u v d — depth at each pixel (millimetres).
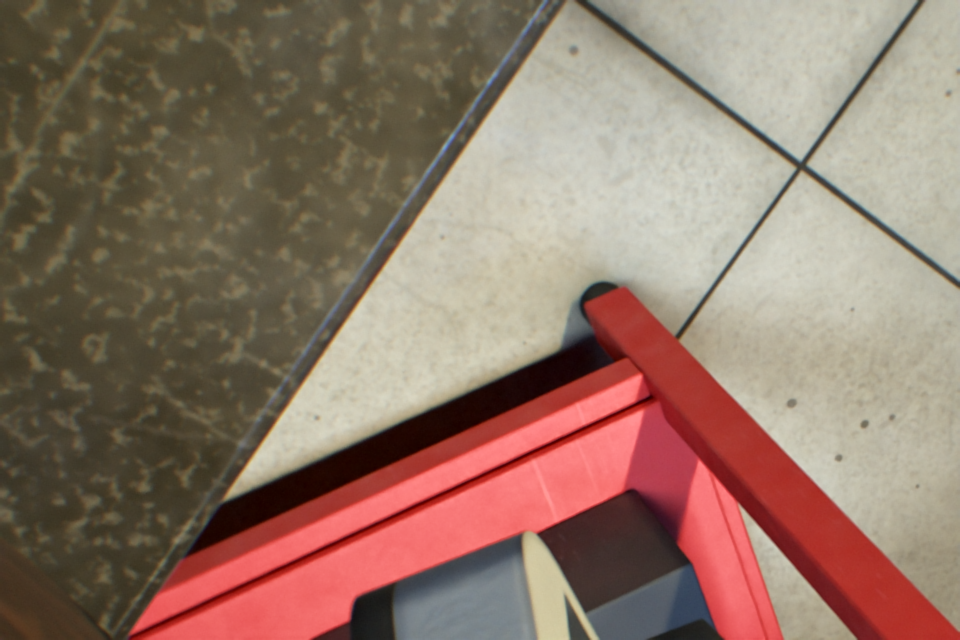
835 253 1331
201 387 232
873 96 1285
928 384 1414
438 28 223
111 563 238
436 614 68
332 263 232
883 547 1469
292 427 1231
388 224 232
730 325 1324
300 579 1116
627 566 1111
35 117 210
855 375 1385
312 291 232
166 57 213
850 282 1346
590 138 1219
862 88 1280
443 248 1214
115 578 239
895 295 1366
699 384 1129
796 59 1250
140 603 243
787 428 1383
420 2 221
